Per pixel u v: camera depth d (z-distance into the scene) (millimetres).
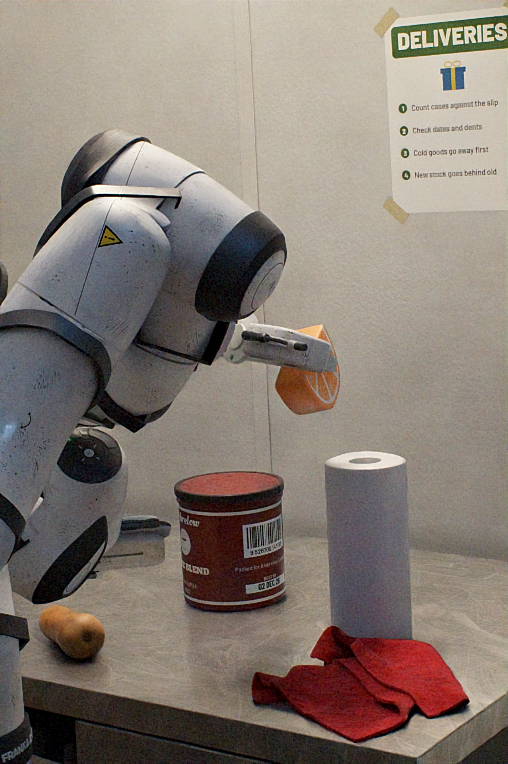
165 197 1400
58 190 2738
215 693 1877
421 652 1889
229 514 2161
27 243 2798
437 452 2403
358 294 2436
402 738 1714
